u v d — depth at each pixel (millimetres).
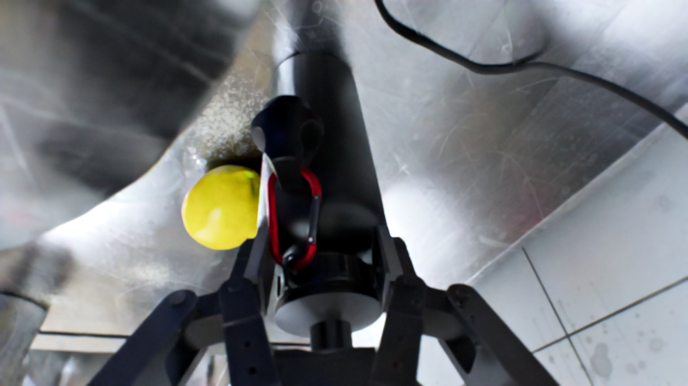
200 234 310
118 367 94
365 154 205
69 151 55
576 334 280
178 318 110
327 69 249
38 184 60
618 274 259
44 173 58
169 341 104
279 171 151
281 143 147
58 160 56
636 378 236
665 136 248
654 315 234
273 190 160
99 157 59
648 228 247
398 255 152
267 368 91
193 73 51
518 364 99
